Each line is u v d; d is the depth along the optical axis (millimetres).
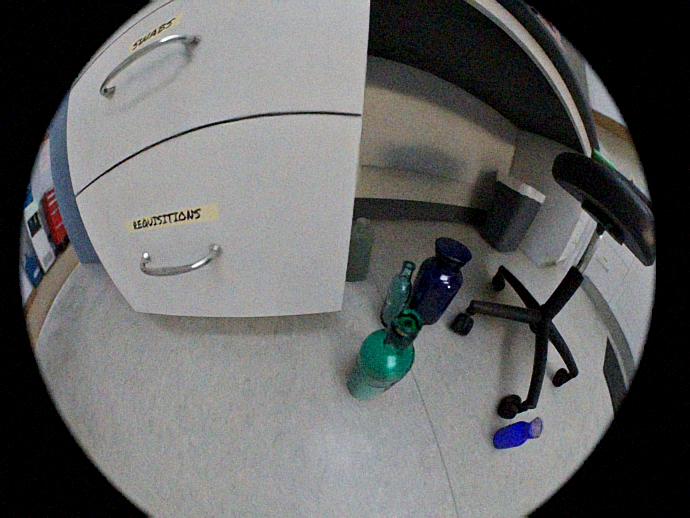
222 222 173
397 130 598
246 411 234
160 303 225
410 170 715
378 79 456
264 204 172
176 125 97
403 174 743
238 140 128
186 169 128
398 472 155
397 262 604
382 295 486
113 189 99
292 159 151
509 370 278
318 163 157
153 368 233
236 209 168
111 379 142
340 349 360
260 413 237
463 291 505
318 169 161
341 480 150
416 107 536
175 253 180
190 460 114
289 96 113
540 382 156
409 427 226
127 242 146
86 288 293
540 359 192
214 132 116
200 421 189
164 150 107
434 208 876
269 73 95
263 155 142
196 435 163
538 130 395
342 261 236
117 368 177
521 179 677
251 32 60
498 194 651
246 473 135
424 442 197
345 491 131
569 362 155
